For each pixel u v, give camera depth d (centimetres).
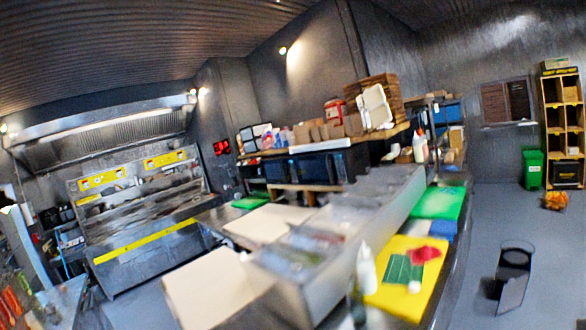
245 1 172.6
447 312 96.2
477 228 218.1
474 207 262.7
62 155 268.5
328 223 110.5
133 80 259.4
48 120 199.3
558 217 159.7
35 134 187.2
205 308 111.1
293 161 204.3
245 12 191.5
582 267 90.5
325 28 205.8
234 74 301.9
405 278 84.2
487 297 129.5
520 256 121.3
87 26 121.6
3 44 77.3
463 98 289.2
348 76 206.4
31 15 76.5
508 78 247.9
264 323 83.2
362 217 105.4
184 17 168.3
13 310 79.1
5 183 149.6
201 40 222.4
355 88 176.9
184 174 422.1
